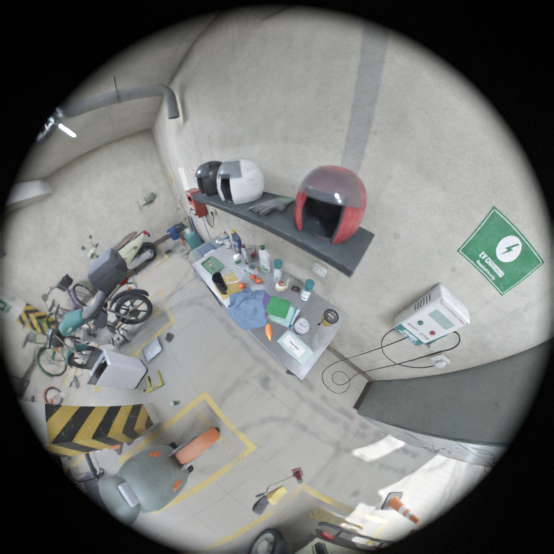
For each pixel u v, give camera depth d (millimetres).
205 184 647
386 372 911
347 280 732
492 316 167
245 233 1213
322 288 938
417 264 391
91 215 1168
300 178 536
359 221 334
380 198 367
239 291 999
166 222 2694
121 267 961
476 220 146
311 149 403
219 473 612
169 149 1144
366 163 318
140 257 2114
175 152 1096
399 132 177
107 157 848
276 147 482
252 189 558
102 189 1115
